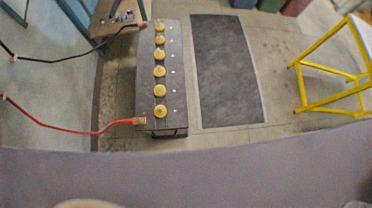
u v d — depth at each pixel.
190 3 1.249
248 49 1.137
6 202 0.102
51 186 0.116
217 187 0.125
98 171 0.124
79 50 0.736
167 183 0.124
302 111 0.938
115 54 1.091
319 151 0.134
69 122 0.648
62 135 0.584
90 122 0.856
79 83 0.752
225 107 1.013
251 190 0.124
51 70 0.521
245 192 0.124
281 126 0.995
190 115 0.994
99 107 0.986
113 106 0.992
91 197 0.117
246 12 1.253
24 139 0.363
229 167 0.129
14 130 0.324
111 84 1.030
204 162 0.130
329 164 0.130
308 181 0.126
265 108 1.020
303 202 0.120
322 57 1.182
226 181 0.126
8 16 0.264
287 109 1.028
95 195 0.118
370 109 1.074
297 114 1.021
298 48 1.182
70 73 0.665
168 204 0.120
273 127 0.991
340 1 1.304
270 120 1.003
